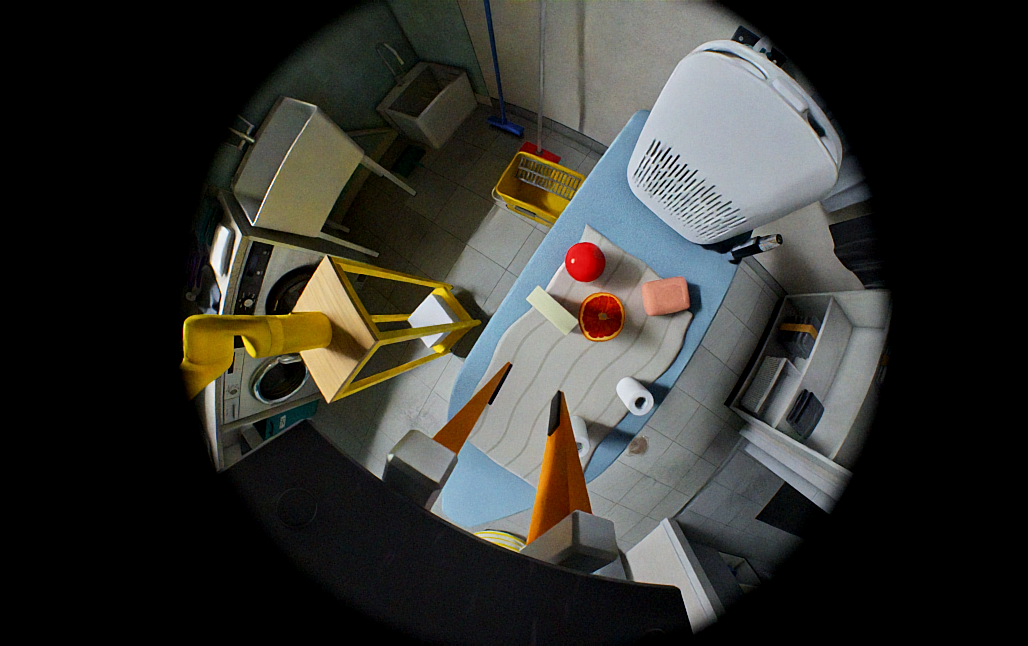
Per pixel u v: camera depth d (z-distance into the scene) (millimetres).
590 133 1129
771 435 857
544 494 68
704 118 169
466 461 433
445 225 1345
